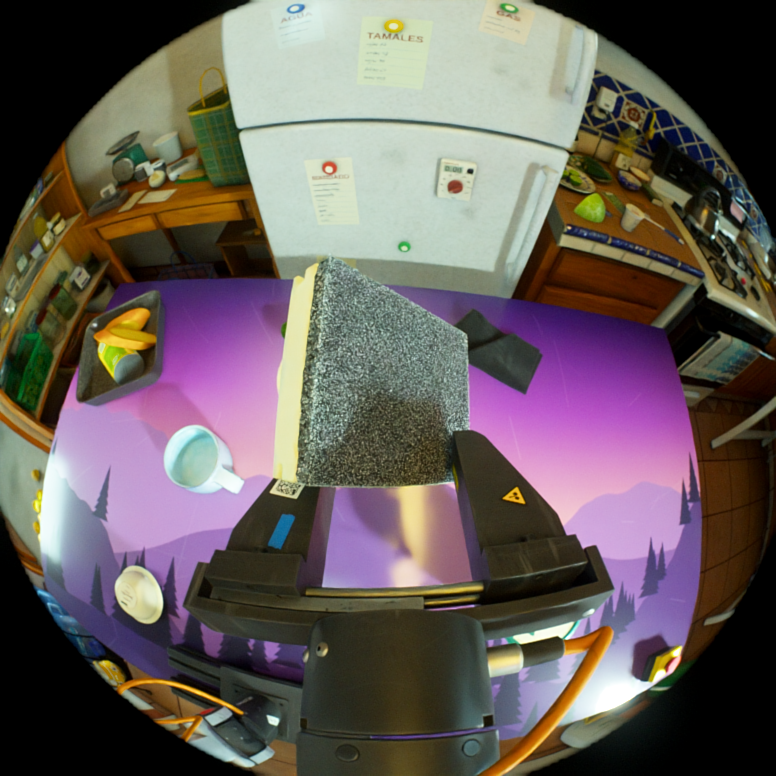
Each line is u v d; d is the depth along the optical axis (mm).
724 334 855
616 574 449
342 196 702
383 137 563
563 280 989
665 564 445
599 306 1065
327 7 283
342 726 51
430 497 517
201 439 535
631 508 501
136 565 434
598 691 340
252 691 324
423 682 60
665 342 672
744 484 1310
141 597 364
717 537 1188
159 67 640
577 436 564
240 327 655
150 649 362
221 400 582
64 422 543
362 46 380
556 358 637
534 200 653
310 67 418
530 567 93
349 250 855
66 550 415
